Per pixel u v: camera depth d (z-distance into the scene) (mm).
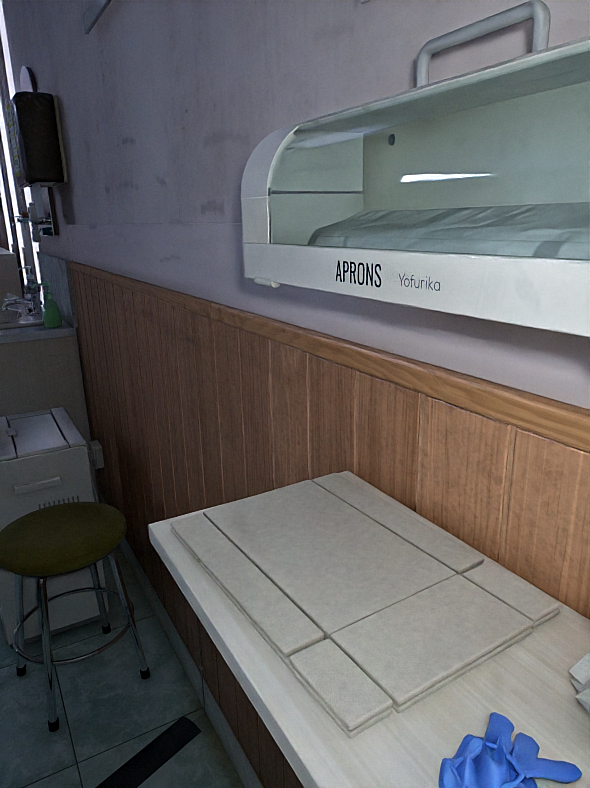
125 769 1244
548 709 325
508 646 370
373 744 306
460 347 477
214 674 1269
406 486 559
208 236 911
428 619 384
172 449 1271
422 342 516
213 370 969
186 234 996
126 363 1528
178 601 1452
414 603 400
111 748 1303
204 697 1375
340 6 543
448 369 494
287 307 724
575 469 393
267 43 666
